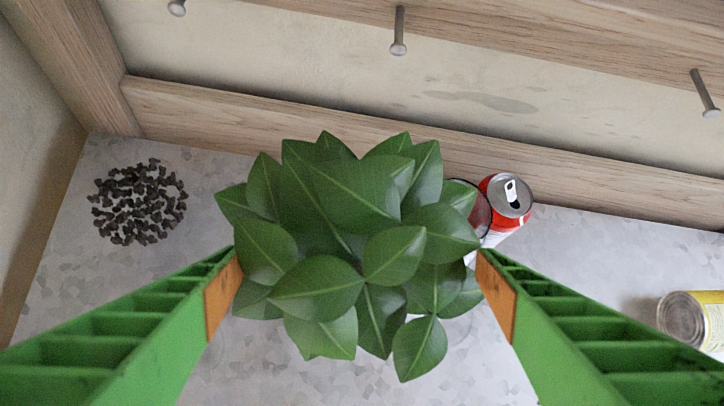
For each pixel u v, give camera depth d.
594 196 0.631
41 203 0.591
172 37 0.479
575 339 0.108
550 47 0.391
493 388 0.530
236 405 0.483
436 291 0.161
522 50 0.398
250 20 0.447
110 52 0.479
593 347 0.095
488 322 0.558
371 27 0.440
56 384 0.082
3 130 0.498
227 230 0.553
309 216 0.162
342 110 0.568
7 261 0.539
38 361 0.095
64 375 0.082
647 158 0.593
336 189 0.150
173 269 0.526
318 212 0.161
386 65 0.487
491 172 0.600
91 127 0.665
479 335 0.551
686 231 0.652
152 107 0.541
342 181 0.149
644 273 0.616
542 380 0.107
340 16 0.385
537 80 0.483
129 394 0.085
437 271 0.160
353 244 0.165
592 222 0.634
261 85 0.539
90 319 0.106
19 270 0.565
